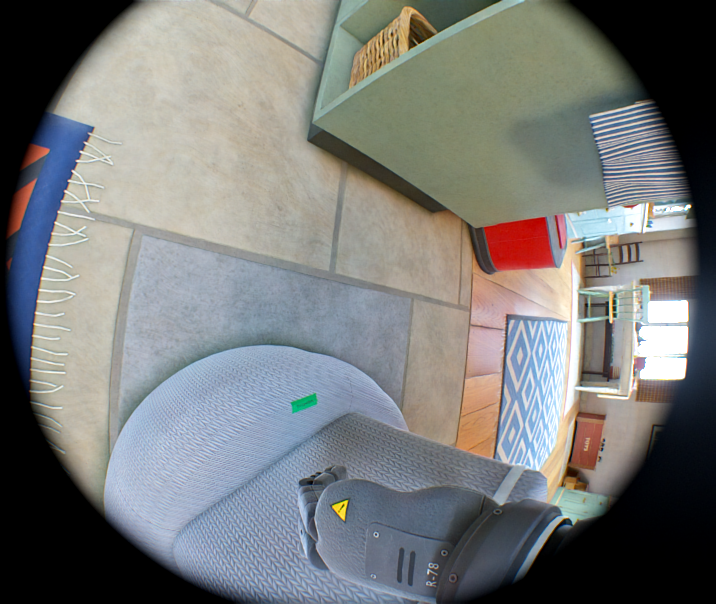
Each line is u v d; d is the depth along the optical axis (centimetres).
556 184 53.5
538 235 90.9
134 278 38.4
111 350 35.3
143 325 38.8
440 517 9.6
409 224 83.3
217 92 47.3
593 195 53.8
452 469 25.7
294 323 56.9
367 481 12.7
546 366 192.9
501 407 127.2
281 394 35.4
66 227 31.3
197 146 45.2
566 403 275.8
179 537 22.9
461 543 8.0
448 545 8.7
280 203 56.1
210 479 27.2
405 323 79.7
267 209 54.2
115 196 36.4
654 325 338.5
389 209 77.7
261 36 53.3
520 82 31.4
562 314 243.7
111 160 35.8
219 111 47.7
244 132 51.2
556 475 280.9
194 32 43.3
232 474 29.0
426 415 85.1
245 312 50.3
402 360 78.2
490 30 25.1
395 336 76.6
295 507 25.4
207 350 45.3
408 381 79.6
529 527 7.0
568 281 276.0
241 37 50.1
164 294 41.3
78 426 30.1
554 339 212.9
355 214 69.3
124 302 37.4
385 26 49.5
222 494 27.8
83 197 33.1
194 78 44.2
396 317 77.3
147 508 22.7
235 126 49.9
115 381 35.3
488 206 70.0
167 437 27.7
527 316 156.8
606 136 28.2
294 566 18.6
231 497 27.9
